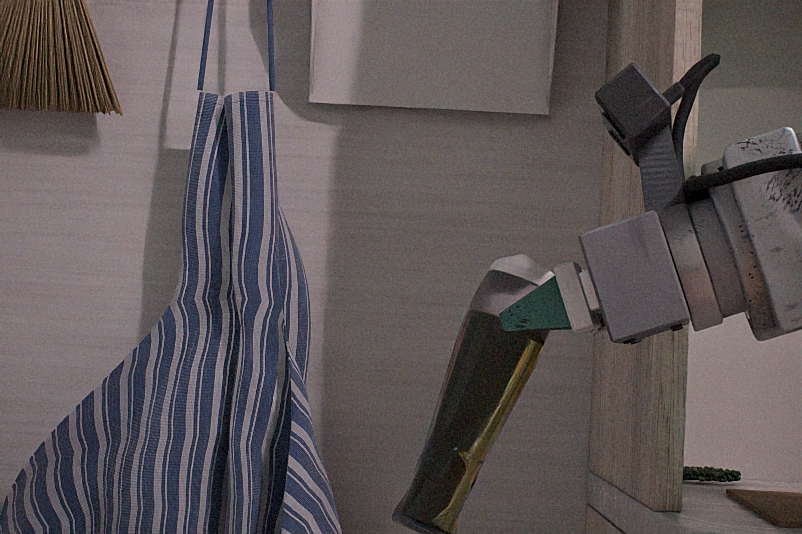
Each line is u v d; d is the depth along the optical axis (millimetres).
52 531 1316
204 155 1291
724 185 767
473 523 1335
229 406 1282
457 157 1353
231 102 1279
